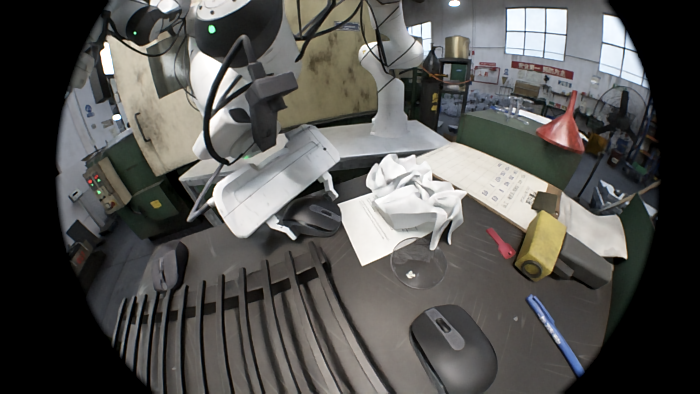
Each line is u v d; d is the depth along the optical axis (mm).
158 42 402
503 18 3408
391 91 563
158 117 600
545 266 103
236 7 76
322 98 1189
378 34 425
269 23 102
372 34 1090
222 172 532
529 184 259
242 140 172
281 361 75
